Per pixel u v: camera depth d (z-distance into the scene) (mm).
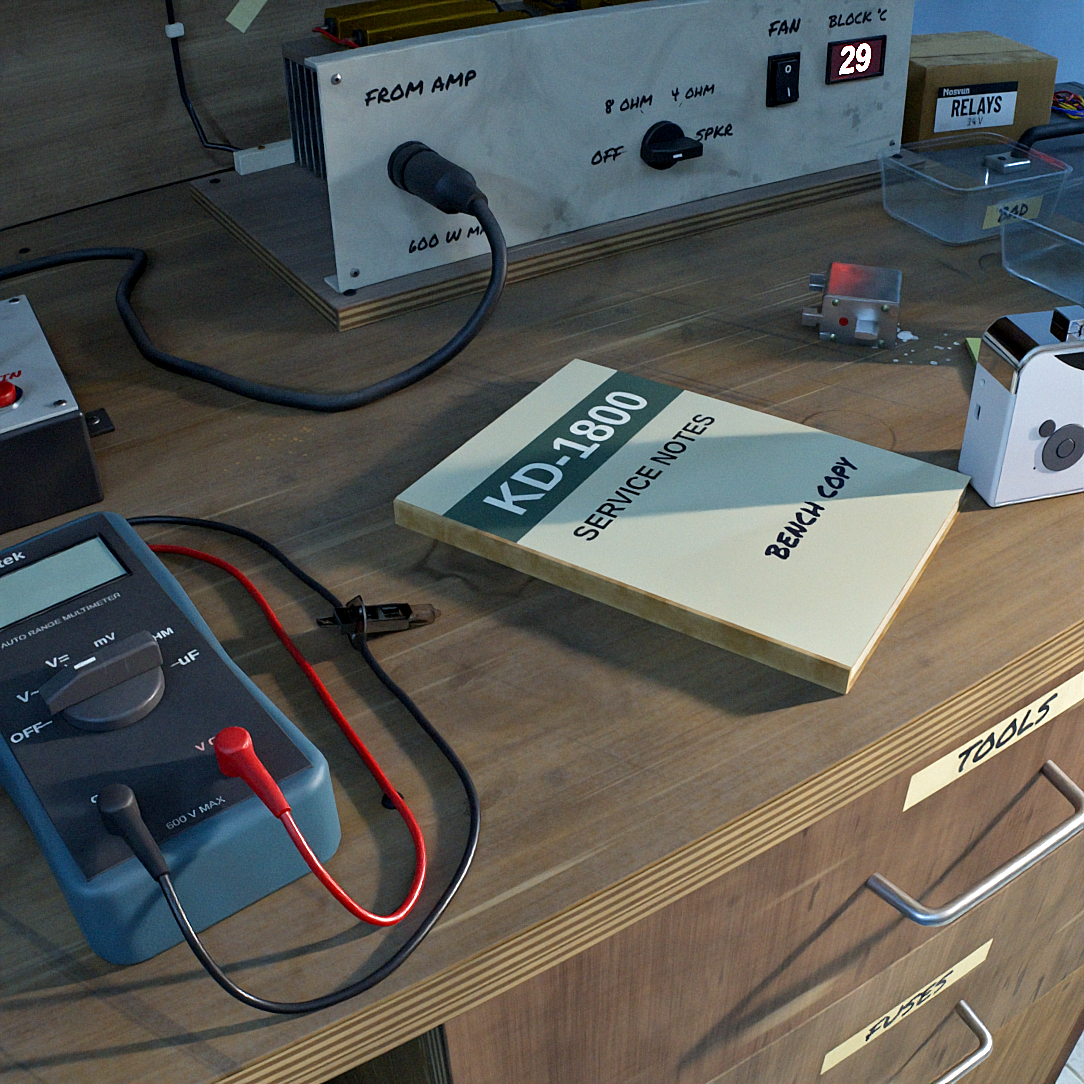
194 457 630
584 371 665
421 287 752
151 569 485
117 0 858
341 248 729
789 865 556
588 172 797
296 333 739
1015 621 515
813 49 843
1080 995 1014
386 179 721
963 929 736
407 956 387
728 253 822
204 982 380
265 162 930
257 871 395
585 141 783
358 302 735
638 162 814
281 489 604
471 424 649
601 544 541
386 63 682
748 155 862
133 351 728
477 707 481
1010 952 820
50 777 394
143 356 722
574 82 755
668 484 577
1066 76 1512
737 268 803
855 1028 722
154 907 373
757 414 627
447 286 762
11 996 372
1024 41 1436
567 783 449
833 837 566
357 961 387
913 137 1177
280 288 792
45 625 456
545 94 749
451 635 516
